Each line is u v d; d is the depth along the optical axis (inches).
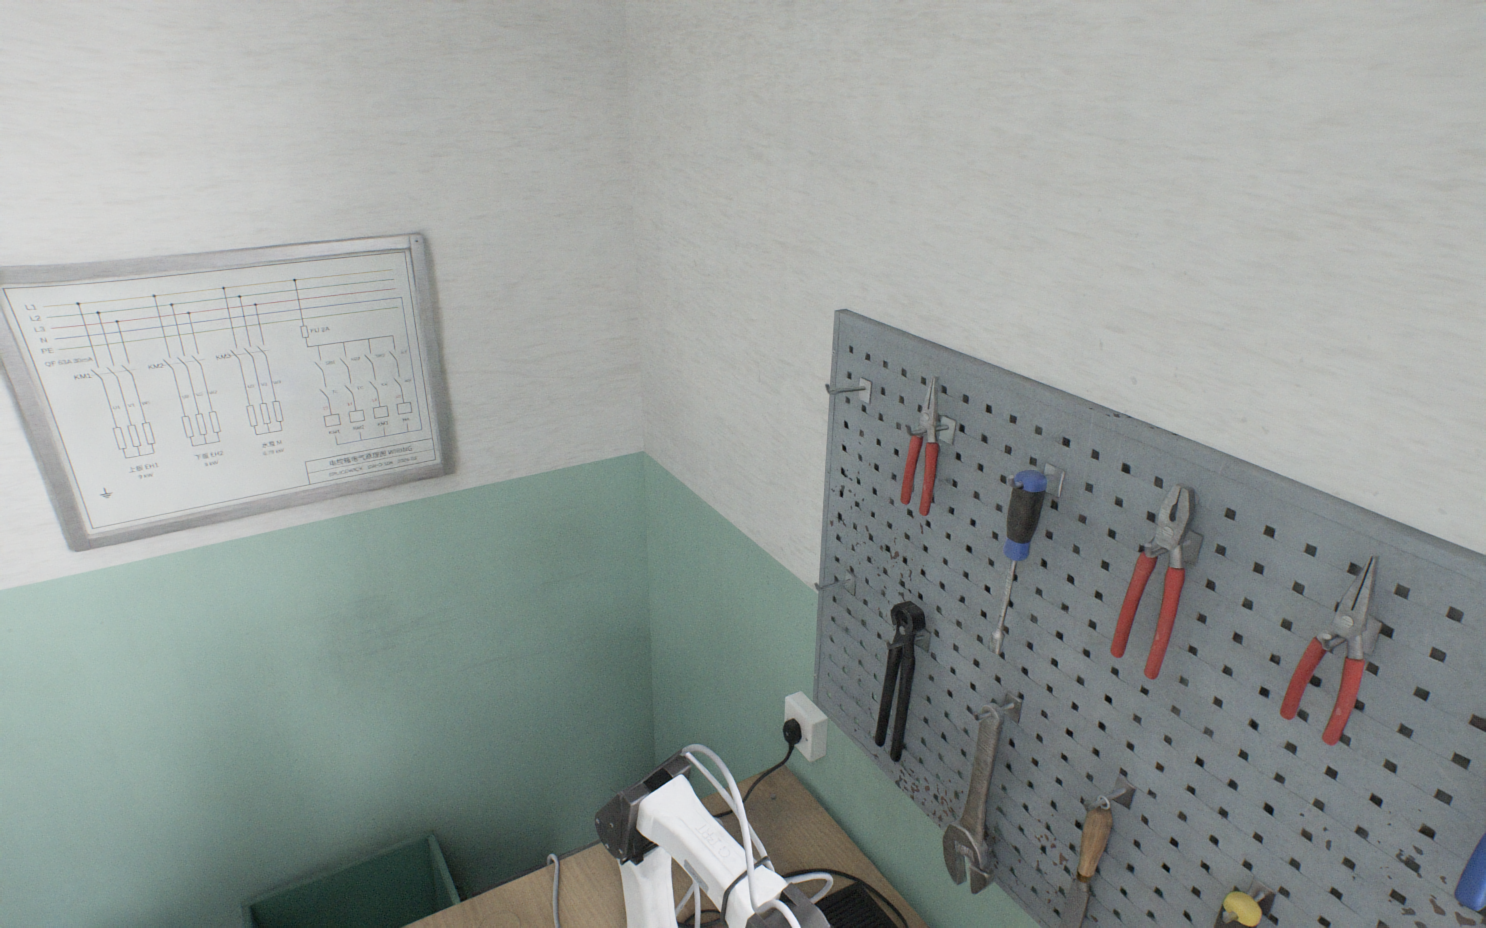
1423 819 28.63
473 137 63.05
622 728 91.57
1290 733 31.96
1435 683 27.43
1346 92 26.77
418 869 79.58
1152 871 38.86
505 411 71.94
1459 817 27.77
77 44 50.23
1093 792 40.93
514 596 78.87
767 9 50.66
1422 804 28.55
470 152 63.32
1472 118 24.50
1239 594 32.62
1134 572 34.24
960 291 42.43
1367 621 28.71
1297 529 30.23
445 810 83.58
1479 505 26.12
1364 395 28.20
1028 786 45.82
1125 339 35.36
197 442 60.51
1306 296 29.10
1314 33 27.17
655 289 70.96
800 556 60.43
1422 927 29.54
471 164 63.65
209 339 58.61
